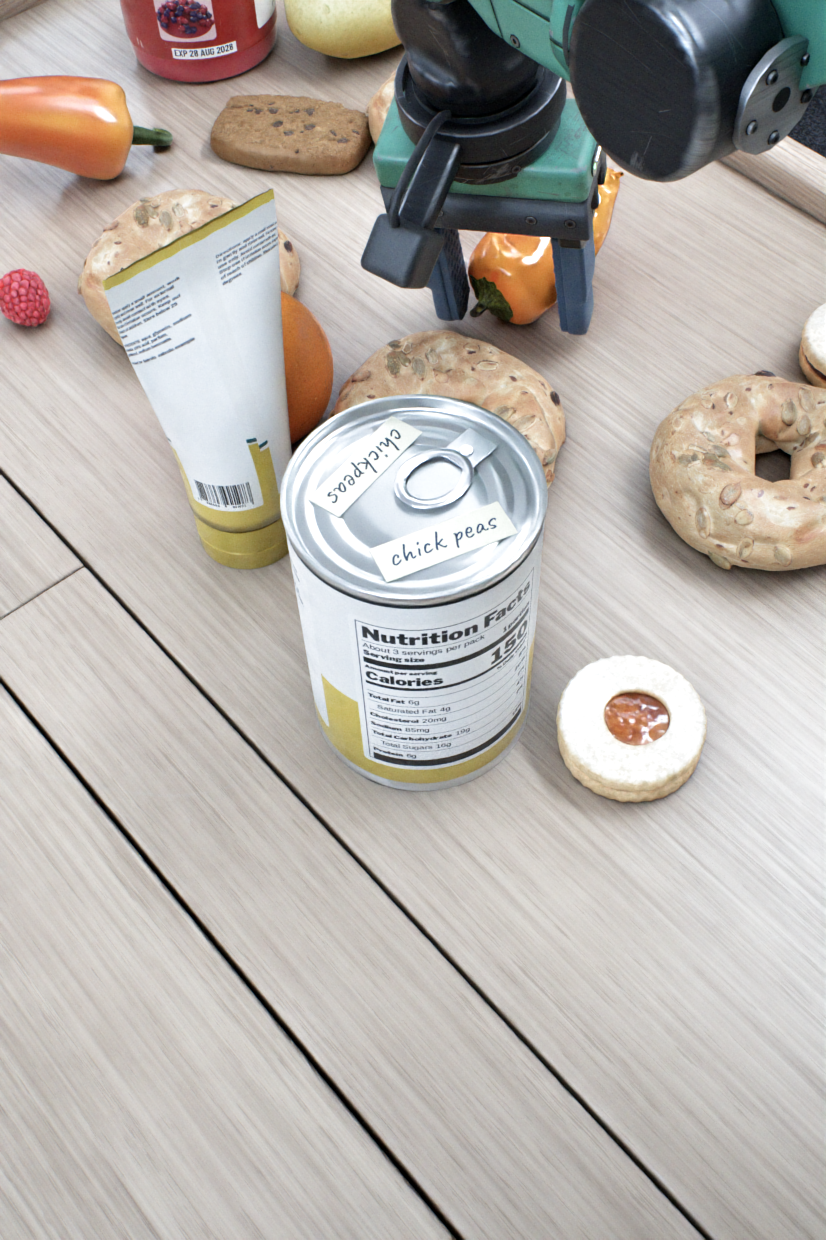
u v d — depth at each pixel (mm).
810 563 471
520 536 364
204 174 630
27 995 403
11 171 636
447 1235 361
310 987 402
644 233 597
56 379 554
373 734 414
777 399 503
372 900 418
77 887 423
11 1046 394
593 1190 367
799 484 479
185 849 430
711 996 397
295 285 570
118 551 501
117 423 539
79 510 513
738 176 619
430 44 417
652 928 410
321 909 416
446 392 512
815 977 399
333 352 559
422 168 434
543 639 473
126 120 603
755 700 456
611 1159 371
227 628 479
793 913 411
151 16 643
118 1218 366
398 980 403
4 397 549
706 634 472
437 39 411
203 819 436
